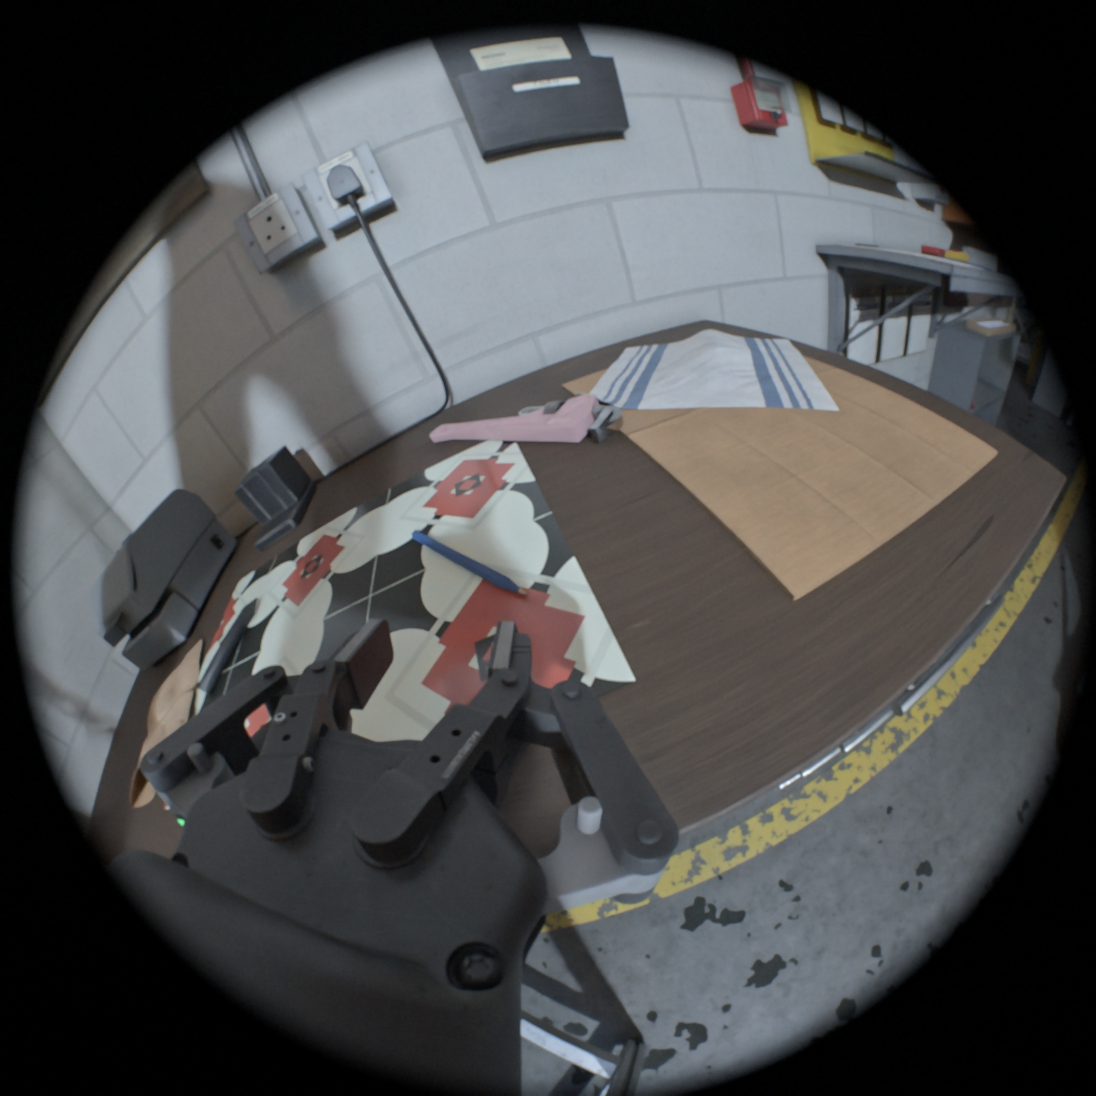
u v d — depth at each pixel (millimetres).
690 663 157
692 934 455
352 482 480
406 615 238
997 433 166
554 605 205
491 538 266
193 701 254
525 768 146
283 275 342
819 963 309
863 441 211
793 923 396
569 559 226
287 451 466
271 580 359
